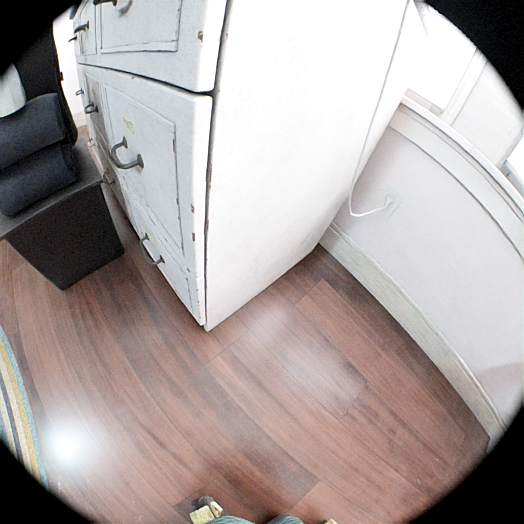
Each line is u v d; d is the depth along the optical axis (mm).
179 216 251
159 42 107
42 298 560
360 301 823
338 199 614
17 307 503
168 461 397
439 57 258
